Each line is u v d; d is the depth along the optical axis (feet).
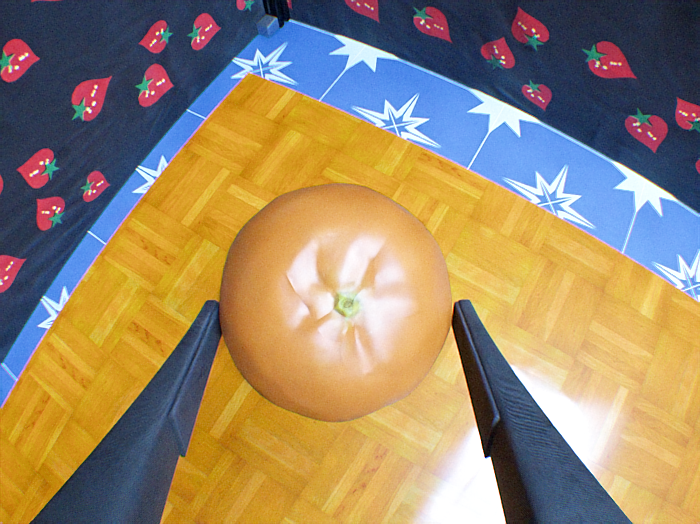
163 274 1.410
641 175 1.416
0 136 1.015
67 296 1.418
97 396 1.289
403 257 0.378
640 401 1.165
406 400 1.231
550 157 1.464
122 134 1.427
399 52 1.630
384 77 1.622
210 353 0.411
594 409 1.174
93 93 1.233
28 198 1.201
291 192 0.430
